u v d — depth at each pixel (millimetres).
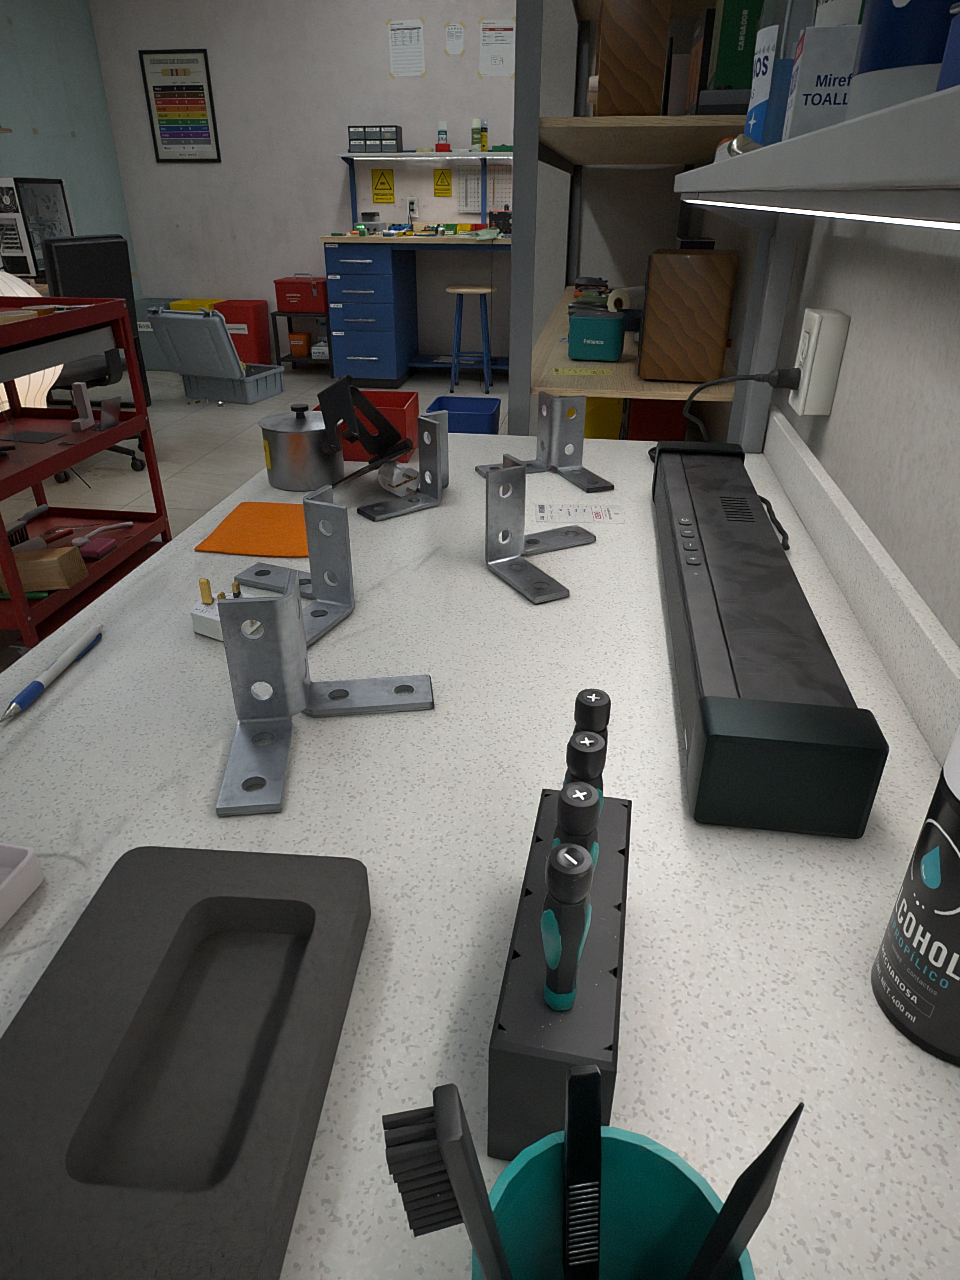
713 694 483
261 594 743
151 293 5827
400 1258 280
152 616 704
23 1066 310
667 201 2509
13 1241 258
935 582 635
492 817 478
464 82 4926
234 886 390
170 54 5086
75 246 3172
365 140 4946
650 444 1190
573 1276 231
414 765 521
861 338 865
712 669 509
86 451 2185
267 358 5769
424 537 867
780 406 1230
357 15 4847
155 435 4231
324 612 702
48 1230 261
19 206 3931
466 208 5233
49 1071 308
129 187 5507
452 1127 151
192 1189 293
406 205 5298
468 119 5015
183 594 743
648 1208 234
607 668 628
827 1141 315
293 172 5307
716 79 1202
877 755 427
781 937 401
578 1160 220
